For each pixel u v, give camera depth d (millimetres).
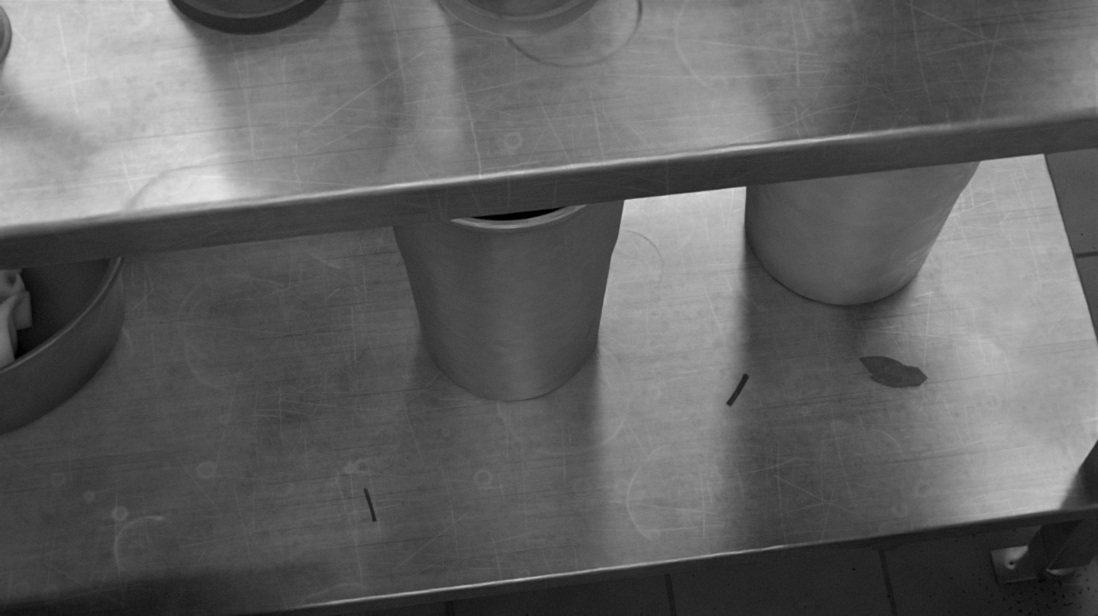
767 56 1005
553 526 1584
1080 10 1021
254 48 1004
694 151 978
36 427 1619
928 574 1779
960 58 1006
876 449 1619
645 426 1626
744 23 1014
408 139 979
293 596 1554
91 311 1517
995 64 1004
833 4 1021
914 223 1544
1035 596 1770
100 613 1545
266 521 1583
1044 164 1750
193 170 969
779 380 1647
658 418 1630
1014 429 1629
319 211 973
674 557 1573
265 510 1588
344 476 1602
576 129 983
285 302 1676
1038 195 1735
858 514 1592
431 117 985
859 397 1641
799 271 1643
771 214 1600
